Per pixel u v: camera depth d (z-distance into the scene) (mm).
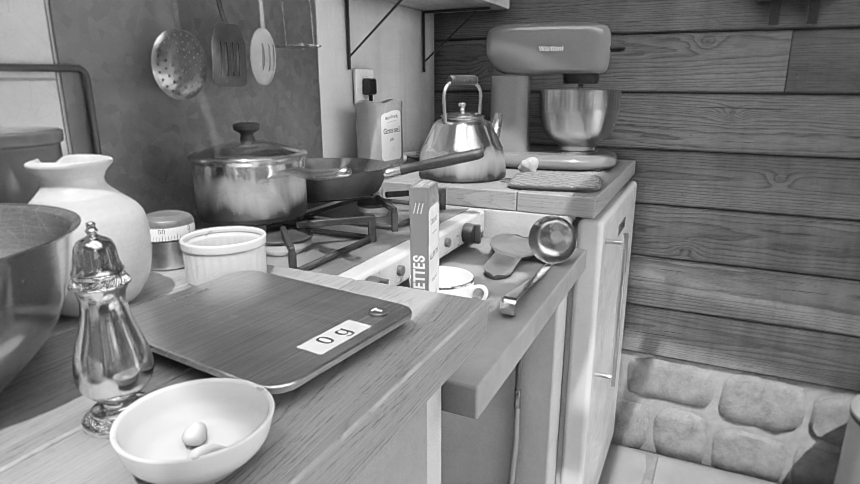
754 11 1399
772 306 1540
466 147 1220
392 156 1344
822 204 1434
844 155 1389
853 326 1468
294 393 399
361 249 875
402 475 499
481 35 1706
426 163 1053
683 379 1696
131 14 851
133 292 541
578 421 1249
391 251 871
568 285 977
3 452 333
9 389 403
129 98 864
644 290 1679
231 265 600
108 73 829
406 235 955
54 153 620
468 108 1778
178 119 949
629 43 1537
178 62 855
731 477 1667
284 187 859
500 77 1451
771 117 1436
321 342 435
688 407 1717
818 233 1453
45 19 747
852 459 1349
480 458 1284
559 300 924
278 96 1161
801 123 1412
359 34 1403
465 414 617
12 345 347
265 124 1136
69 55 776
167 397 345
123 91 854
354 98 1405
